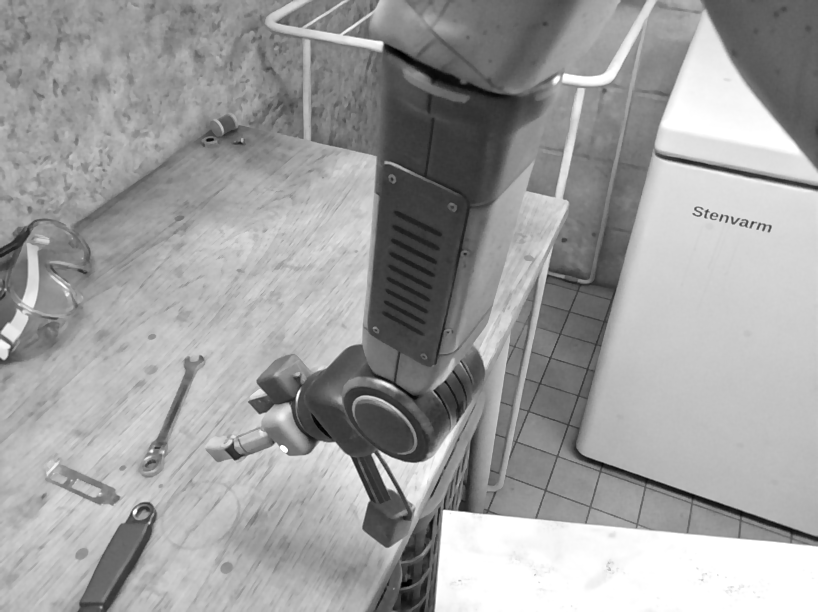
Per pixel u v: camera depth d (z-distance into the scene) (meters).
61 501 0.596
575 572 0.579
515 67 0.191
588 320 1.915
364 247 0.874
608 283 2.014
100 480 0.612
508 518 0.617
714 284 1.119
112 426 0.658
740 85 1.081
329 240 0.886
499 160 0.222
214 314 0.778
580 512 1.461
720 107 1.022
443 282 0.264
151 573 0.547
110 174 0.952
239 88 1.169
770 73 0.148
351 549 0.563
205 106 1.095
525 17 0.180
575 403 1.688
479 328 0.316
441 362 0.298
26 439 0.646
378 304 0.294
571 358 1.804
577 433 1.619
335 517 0.585
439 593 0.565
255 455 0.633
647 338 1.244
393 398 0.325
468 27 0.192
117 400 0.682
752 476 1.345
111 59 0.905
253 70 1.192
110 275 0.831
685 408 1.309
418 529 0.964
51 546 0.564
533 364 1.787
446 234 0.248
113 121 0.934
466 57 0.197
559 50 0.195
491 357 0.731
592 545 0.597
